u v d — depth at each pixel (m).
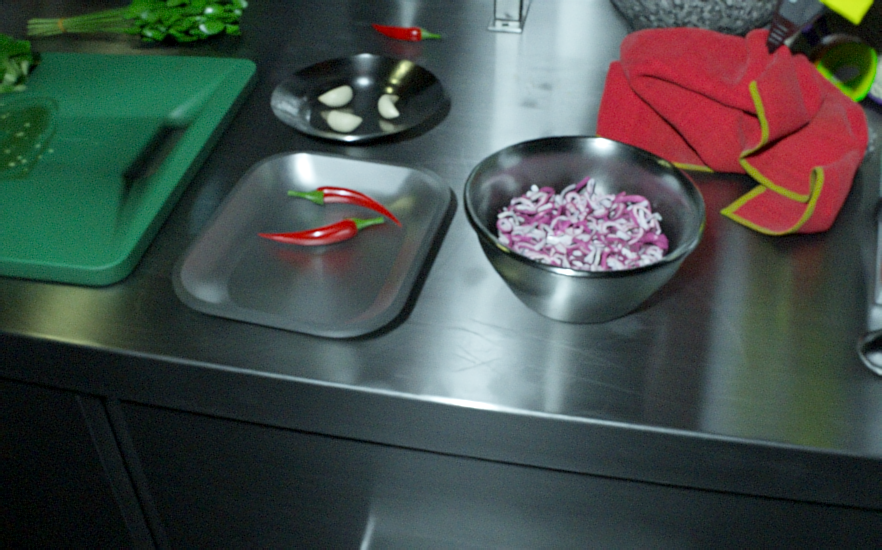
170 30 0.765
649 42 0.610
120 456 0.614
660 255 0.479
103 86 0.679
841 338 0.473
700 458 0.433
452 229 0.552
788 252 0.532
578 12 0.809
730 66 0.593
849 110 0.591
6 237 0.528
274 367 0.462
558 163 0.532
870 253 0.531
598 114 0.626
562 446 0.447
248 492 0.576
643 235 0.486
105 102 0.658
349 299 0.501
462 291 0.507
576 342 0.474
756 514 0.493
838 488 0.428
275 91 0.651
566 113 0.663
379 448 0.520
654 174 0.512
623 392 0.446
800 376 0.452
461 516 0.546
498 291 0.507
